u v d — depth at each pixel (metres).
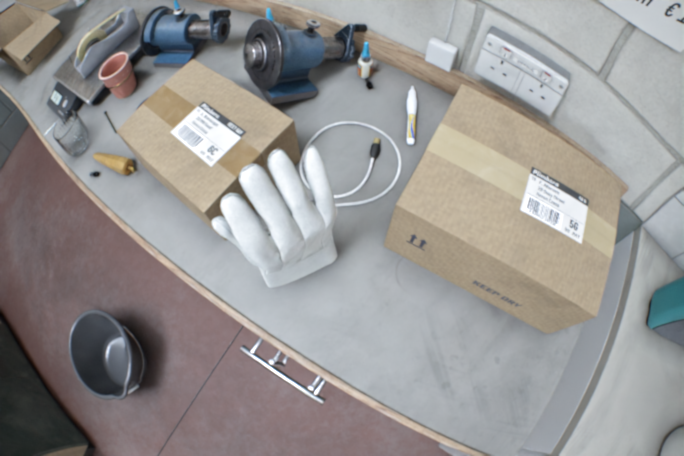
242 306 0.561
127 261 1.521
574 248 0.430
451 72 0.645
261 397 1.334
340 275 0.577
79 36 0.850
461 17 0.543
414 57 0.666
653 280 0.555
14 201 1.651
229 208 0.357
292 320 0.554
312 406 1.323
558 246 0.431
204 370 1.367
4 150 1.729
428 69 0.673
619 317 0.548
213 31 0.656
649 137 0.437
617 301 0.591
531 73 0.510
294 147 0.597
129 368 1.129
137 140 0.539
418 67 0.683
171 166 0.521
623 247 0.667
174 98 0.566
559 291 0.411
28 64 0.790
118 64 0.677
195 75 0.583
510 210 0.448
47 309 1.424
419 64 0.675
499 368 0.522
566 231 0.437
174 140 0.536
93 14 0.896
